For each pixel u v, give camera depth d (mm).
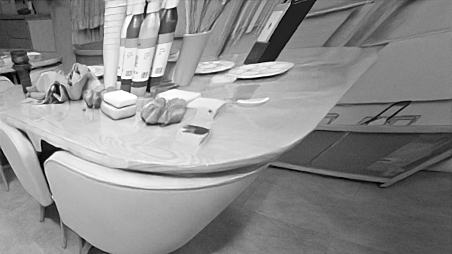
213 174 326
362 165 1313
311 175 1451
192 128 346
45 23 2494
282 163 1500
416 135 1179
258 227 1160
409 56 1164
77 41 2362
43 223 1304
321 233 1103
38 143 952
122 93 449
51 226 1279
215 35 1591
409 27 1141
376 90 1246
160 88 507
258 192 1376
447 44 1116
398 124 1274
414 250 1008
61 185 476
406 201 1214
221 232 1152
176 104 390
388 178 1280
